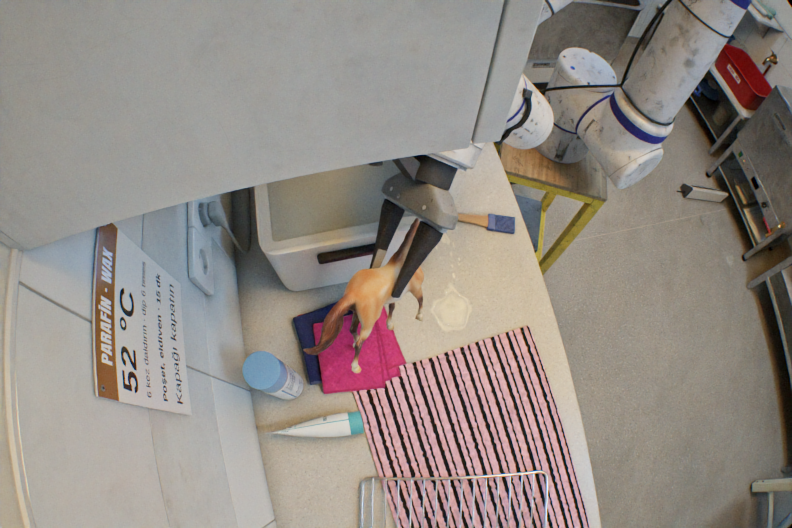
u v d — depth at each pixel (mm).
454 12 150
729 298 1749
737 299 1746
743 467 1410
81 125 153
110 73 134
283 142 207
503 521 675
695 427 1524
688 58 568
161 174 203
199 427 495
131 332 373
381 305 542
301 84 173
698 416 1542
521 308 829
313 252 687
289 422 754
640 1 1601
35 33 99
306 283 802
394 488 705
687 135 2138
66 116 144
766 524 1155
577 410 752
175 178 210
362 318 530
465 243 879
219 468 517
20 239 210
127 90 146
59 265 274
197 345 563
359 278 539
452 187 927
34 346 223
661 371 1635
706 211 1938
